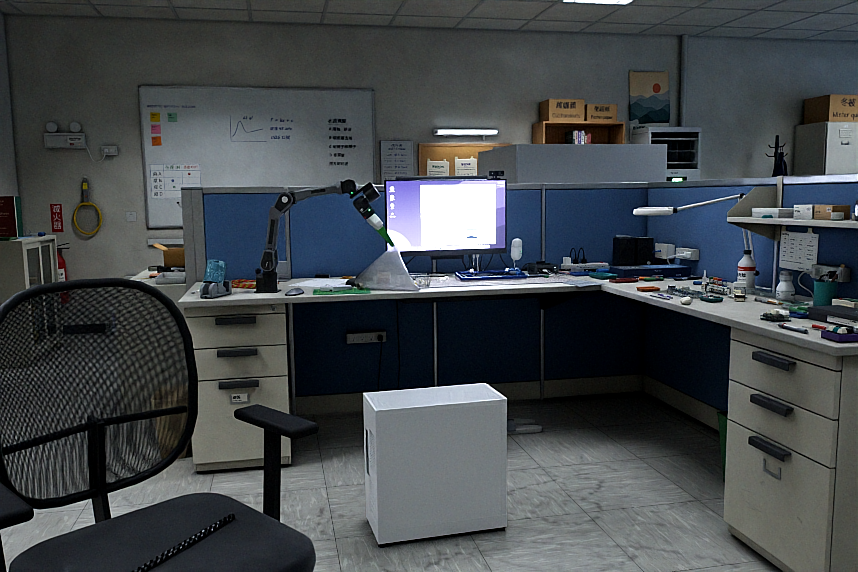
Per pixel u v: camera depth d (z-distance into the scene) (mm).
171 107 6245
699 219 3535
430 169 6753
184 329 1720
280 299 2974
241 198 3597
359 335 3763
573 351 4048
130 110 6195
